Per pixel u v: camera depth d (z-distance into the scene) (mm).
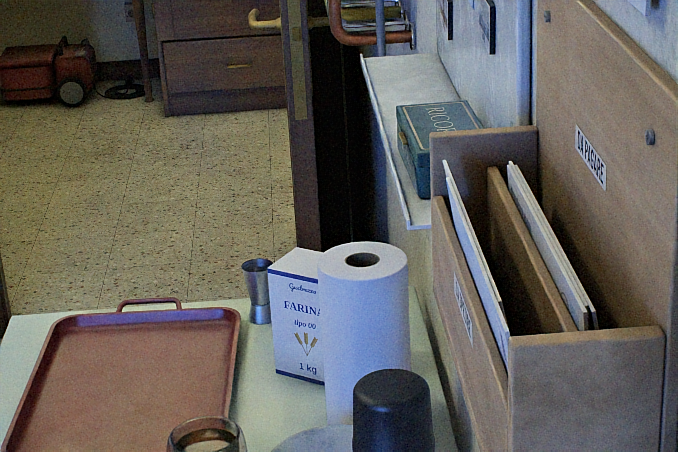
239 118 5006
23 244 3994
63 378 1695
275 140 4752
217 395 1635
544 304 744
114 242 3972
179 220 4105
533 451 655
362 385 1134
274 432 1554
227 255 3840
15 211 4246
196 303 1882
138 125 4992
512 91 996
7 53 5310
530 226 811
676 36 615
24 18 5441
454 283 834
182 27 4900
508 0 985
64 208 4248
